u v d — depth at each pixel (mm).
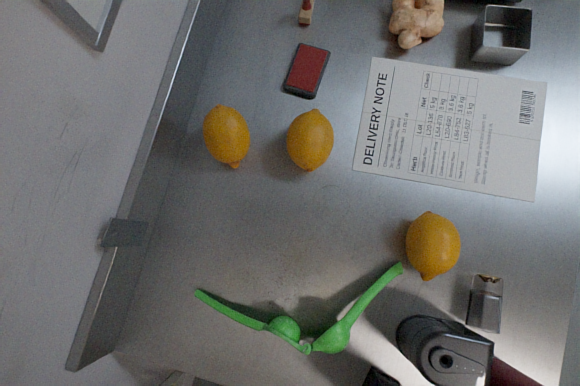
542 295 490
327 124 484
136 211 471
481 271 500
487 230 508
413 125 536
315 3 578
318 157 482
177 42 484
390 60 553
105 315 462
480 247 505
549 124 524
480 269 501
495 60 533
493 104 533
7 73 262
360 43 562
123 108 413
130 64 405
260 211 533
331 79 557
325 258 517
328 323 503
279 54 568
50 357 401
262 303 513
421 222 464
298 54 551
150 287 527
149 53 436
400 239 514
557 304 487
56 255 367
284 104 556
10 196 293
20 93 277
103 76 366
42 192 326
